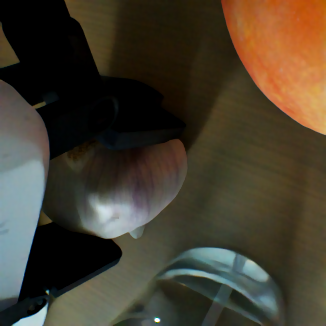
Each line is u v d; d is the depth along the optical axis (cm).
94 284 19.6
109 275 18.8
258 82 7.7
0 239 5.5
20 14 5.7
